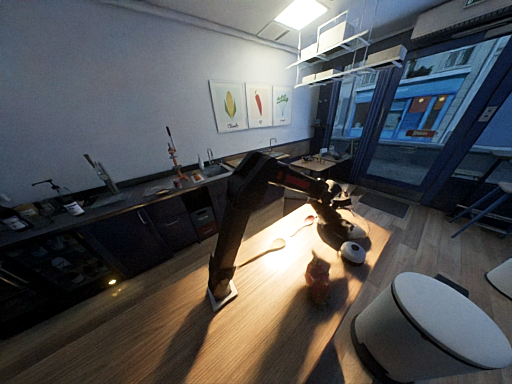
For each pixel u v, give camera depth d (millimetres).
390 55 1171
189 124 1725
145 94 1378
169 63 1394
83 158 1283
